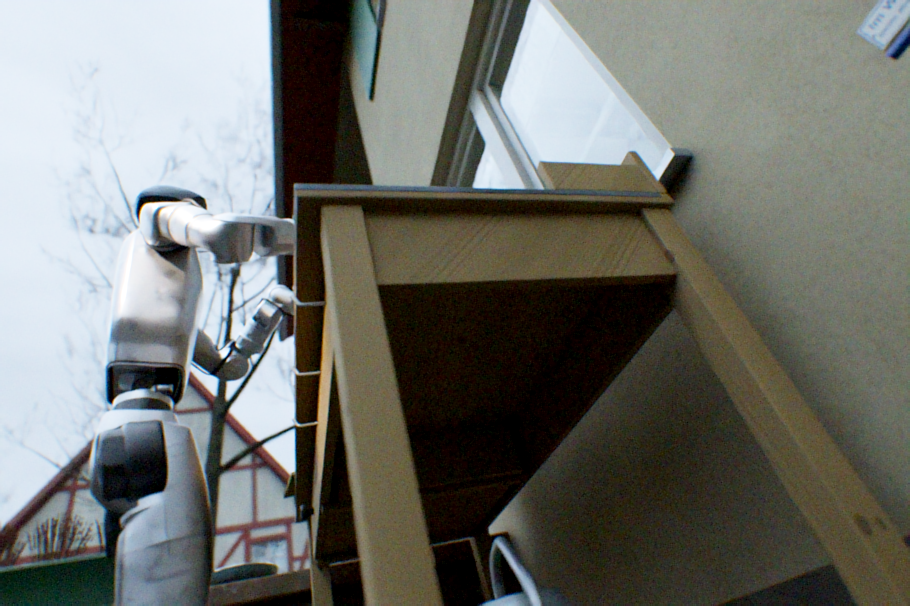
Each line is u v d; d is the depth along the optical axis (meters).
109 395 0.855
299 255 0.705
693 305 0.696
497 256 0.666
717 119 0.839
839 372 0.668
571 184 0.771
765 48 0.750
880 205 0.614
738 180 0.806
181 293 0.885
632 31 1.026
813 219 0.694
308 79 4.847
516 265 0.663
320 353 0.872
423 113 2.436
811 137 0.692
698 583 0.914
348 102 5.331
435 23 2.213
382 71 3.258
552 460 1.404
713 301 0.682
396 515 0.422
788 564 0.745
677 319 0.945
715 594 0.877
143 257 0.894
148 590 0.558
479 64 1.956
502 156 1.797
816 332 0.696
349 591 1.497
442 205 0.695
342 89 5.209
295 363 0.897
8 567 1.359
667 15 0.934
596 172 0.808
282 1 4.175
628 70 1.044
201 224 0.789
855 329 0.647
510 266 0.659
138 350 0.814
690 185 0.902
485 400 1.172
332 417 0.806
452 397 1.124
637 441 1.064
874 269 0.623
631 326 0.863
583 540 1.269
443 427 1.231
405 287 0.607
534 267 0.667
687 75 0.896
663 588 1.001
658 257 0.736
